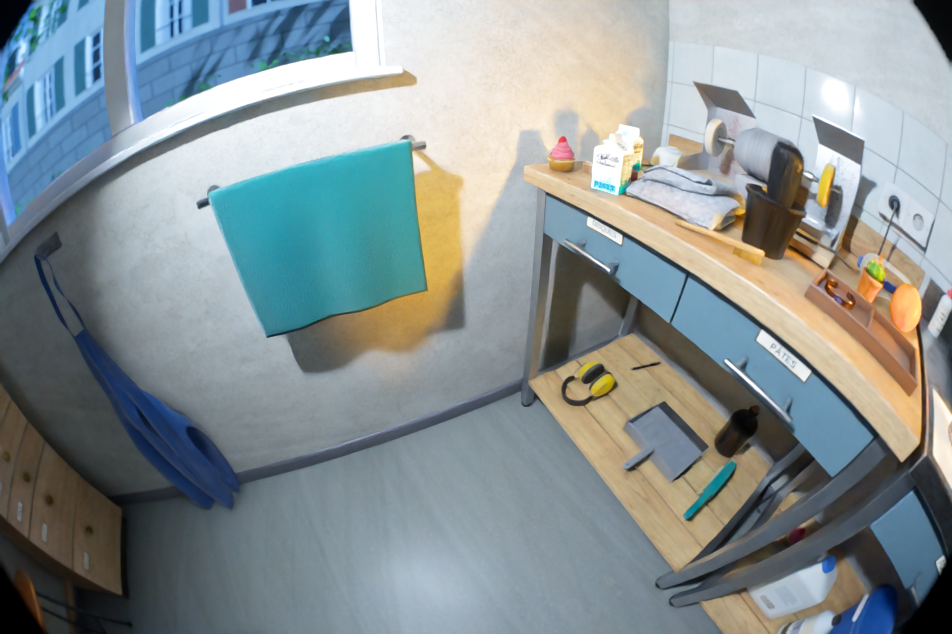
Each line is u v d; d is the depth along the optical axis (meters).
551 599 0.698
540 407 1.273
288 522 0.878
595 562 0.775
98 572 0.314
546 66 0.661
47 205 0.253
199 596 0.560
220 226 0.496
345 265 0.659
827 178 0.354
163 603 0.467
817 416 0.273
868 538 0.292
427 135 0.661
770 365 0.350
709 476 0.788
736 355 0.407
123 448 0.648
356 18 0.479
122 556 0.517
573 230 0.712
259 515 0.879
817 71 0.344
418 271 0.748
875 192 0.329
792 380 0.314
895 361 0.166
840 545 0.404
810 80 0.379
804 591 0.277
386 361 0.964
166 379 0.650
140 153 0.383
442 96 0.622
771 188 0.361
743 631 0.360
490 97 0.663
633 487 0.812
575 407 1.064
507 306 1.052
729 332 0.414
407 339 0.952
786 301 0.304
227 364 0.728
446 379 1.121
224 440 0.845
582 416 1.033
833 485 0.231
